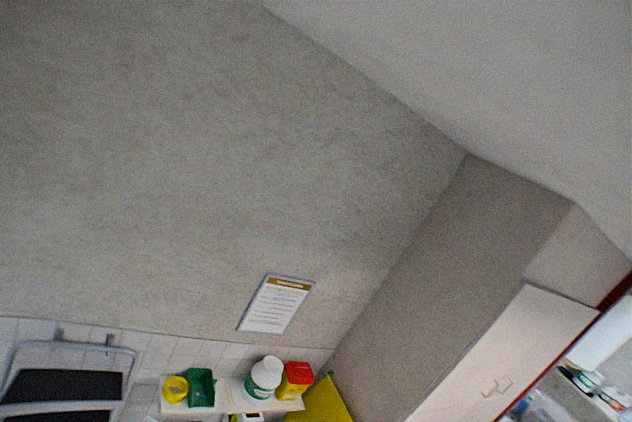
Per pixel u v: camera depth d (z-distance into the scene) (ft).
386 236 4.473
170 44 2.426
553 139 1.777
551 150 1.990
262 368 4.361
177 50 2.468
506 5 0.912
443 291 4.015
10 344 3.097
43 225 2.696
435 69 1.863
